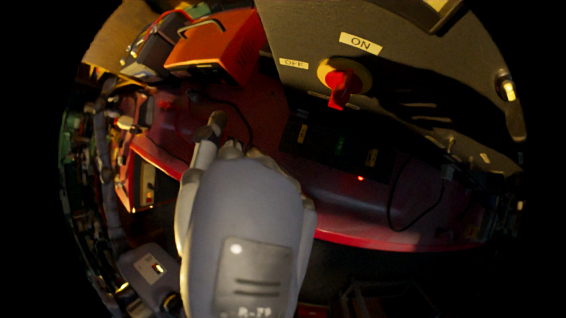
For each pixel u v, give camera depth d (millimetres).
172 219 1268
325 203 288
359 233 283
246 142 298
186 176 69
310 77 143
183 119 311
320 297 1153
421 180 268
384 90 113
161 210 1284
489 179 121
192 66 194
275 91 291
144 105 287
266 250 52
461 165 152
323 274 1145
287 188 76
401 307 876
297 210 75
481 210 228
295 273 60
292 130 240
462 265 917
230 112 299
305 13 58
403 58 63
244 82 276
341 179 285
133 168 440
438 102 79
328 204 288
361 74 100
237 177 62
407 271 1066
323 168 287
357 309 880
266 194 65
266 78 292
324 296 1149
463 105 56
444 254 1004
